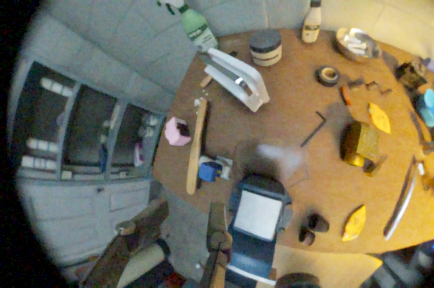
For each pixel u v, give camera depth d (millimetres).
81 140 428
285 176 206
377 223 106
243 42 360
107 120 590
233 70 188
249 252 98
